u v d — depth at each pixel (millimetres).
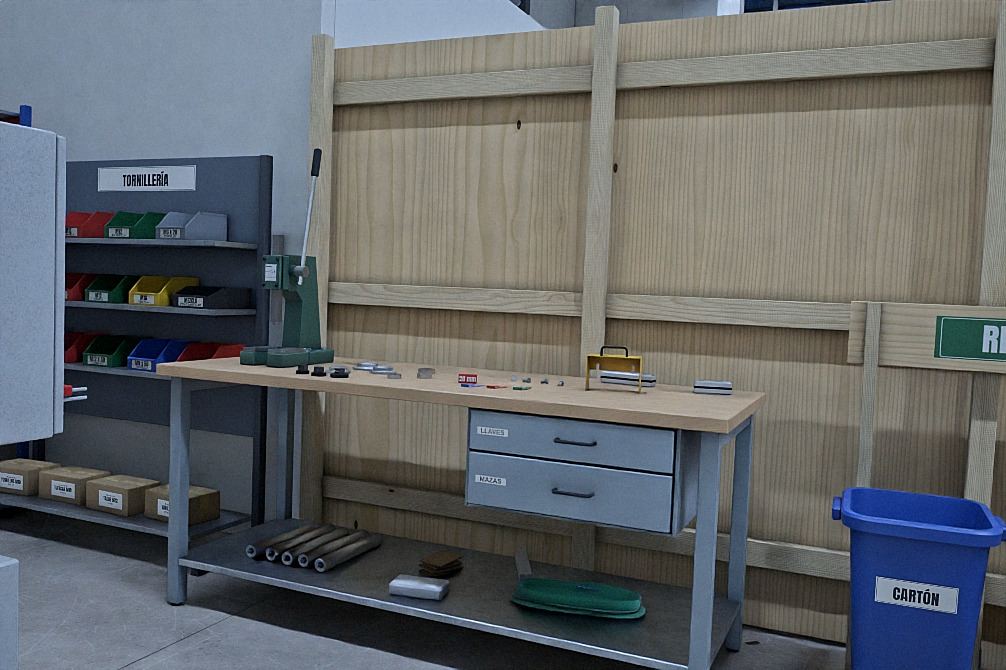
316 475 3762
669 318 3159
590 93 3298
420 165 3607
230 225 3799
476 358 3533
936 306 2692
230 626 2980
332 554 3082
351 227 3755
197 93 4035
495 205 3475
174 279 3731
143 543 3852
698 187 3146
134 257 4035
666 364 3217
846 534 2983
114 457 4333
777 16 3015
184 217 3783
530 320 3431
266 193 3694
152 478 4234
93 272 4145
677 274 3188
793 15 2994
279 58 3839
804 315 2969
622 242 3268
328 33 3794
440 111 3560
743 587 2924
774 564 3039
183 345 3802
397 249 3666
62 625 2933
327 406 3839
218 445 4058
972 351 2656
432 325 3611
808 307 2963
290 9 3806
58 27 4385
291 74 3816
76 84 4348
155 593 3259
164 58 4108
